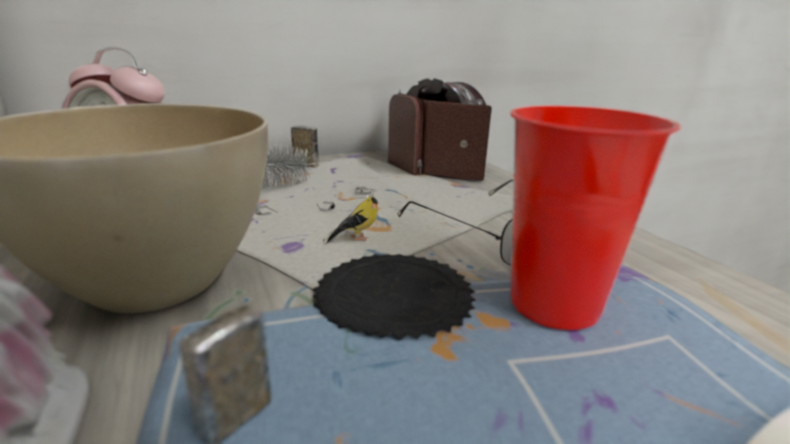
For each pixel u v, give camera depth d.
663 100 0.993
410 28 0.699
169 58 0.583
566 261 0.270
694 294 0.345
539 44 0.807
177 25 0.573
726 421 0.228
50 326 0.286
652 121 0.280
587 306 0.284
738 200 1.267
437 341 0.282
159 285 0.277
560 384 0.250
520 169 0.274
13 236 0.236
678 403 0.239
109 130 0.361
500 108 0.823
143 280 0.267
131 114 0.367
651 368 0.264
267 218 0.459
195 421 0.203
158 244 0.253
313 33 0.644
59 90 0.548
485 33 0.755
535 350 0.276
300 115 0.678
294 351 0.269
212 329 0.194
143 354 0.264
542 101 0.856
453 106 0.571
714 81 1.040
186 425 0.216
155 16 0.560
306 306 0.313
